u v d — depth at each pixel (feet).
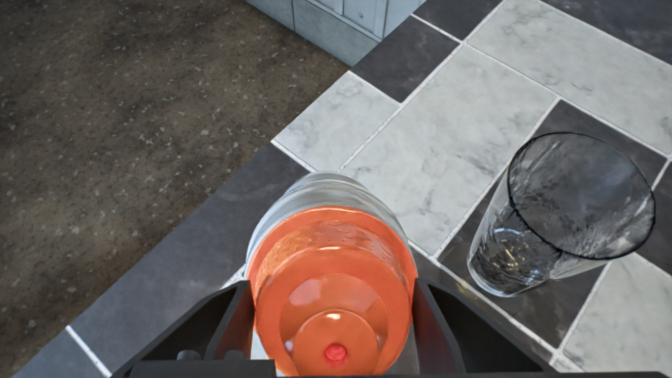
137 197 4.015
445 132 1.485
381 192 1.378
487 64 1.628
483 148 1.455
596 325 1.188
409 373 1.132
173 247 1.293
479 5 1.777
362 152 1.447
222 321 0.351
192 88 4.616
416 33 1.703
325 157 1.438
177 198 4.010
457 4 1.780
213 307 0.401
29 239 3.823
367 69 1.617
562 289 1.234
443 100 1.549
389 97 1.555
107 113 4.463
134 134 4.342
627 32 1.706
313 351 0.356
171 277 1.250
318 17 4.517
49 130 4.365
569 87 1.577
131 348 1.160
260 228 0.586
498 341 0.363
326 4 4.332
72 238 3.828
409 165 1.424
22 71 4.729
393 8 3.778
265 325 0.431
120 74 4.707
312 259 0.426
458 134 1.481
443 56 1.647
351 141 1.468
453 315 0.404
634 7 1.772
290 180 1.398
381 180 1.398
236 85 4.635
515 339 0.353
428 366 0.378
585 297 1.223
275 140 1.470
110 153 4.238
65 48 4.886
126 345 1.164
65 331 1.181
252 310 0.446
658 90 1.570
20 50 4.873
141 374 0.227
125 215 3.931
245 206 1.355
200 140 4.308
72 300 3.575
